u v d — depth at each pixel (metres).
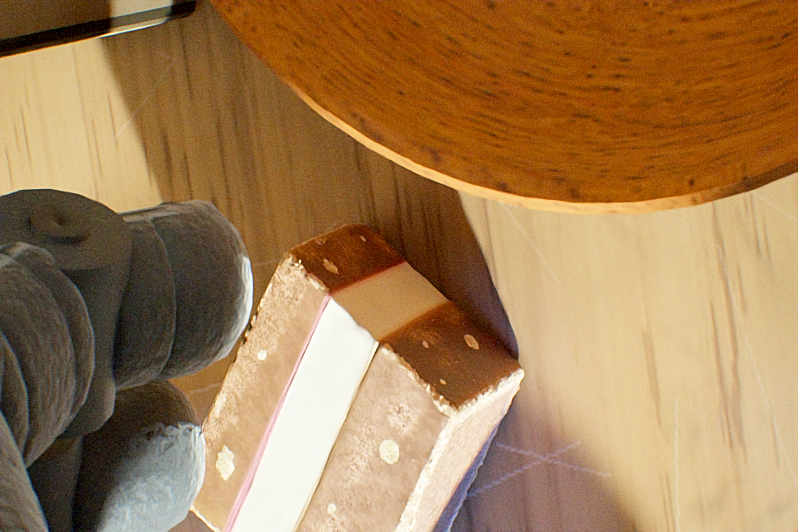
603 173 0.212
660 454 0.267
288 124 0.282
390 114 0.220
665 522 0.268
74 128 0.295
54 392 0.203
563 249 0.269
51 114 0.296
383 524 0.257
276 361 0.260
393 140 0.218
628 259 0.266
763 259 0.259
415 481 0.254
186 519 0.296
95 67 0.293
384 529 0.257
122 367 0.218
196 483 0.240
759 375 0.261
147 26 0.278
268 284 0.286
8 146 0.300
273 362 0.260
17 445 0.198
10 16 0.242
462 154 0.216
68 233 0.213
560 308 0.270
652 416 0.267
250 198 0.286
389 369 0.254
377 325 0.257
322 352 0.257
